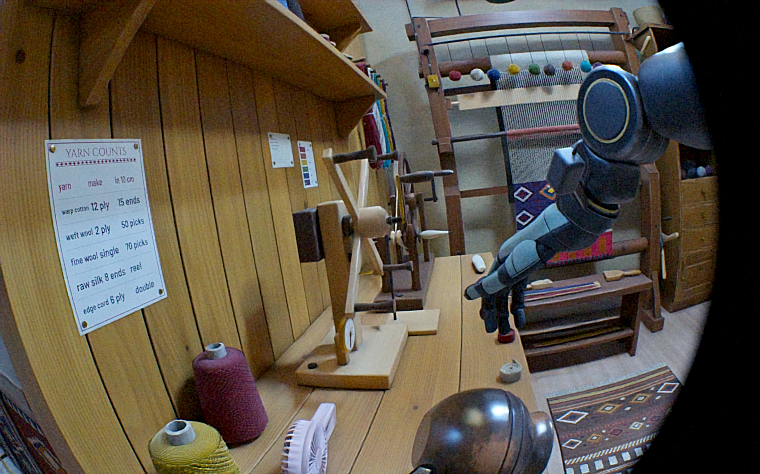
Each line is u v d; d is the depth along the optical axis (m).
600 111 0.187
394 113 2.286
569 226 0.244
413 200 1.329
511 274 0.297
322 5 1.171
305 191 1.116
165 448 0.303
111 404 0.407
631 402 0.953
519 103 1.713
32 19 0.320
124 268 0.476
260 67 0.874
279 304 0.889
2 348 0.501
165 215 0.571
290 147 1.043
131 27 0.372
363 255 1.630
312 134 1.215
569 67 1.480
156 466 0.293
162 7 0.463
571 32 1.448
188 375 0.562
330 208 0.723
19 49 0.310
